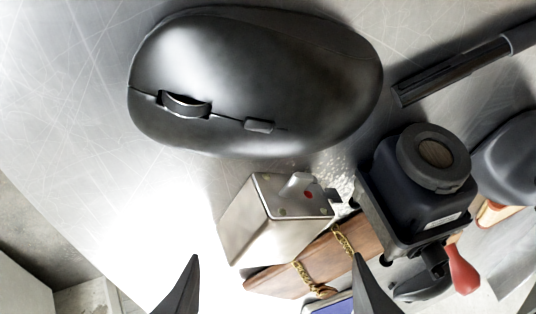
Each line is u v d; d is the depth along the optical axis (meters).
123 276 0.268
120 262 0.252
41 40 0.120
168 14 0.132
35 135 0.151
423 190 0.213
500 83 0.235
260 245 0.228
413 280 0.546
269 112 0.139
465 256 0.588
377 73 0.154
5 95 0.130
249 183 0.224
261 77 0.131
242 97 0.135
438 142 0.227
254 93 0.134
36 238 1.658
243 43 0.125
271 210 0.211
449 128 0.259
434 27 0.177
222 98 0.135
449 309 1.133
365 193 0.247
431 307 1.259
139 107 0.142
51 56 0.126
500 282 0.806
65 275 1.982
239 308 0.397
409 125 0.228
